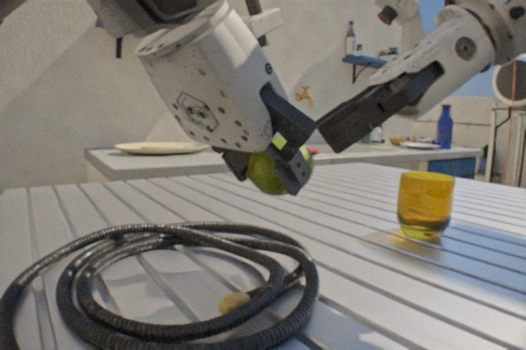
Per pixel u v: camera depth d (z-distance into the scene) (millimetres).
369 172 1063
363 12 2223
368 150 2012
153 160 1083
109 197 638
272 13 284
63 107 1341
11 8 131
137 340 210
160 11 186
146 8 181
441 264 375
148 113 1548
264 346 222
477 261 378
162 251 396
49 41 1269
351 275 349
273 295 269
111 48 1414
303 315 253
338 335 245
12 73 1210
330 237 466
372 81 337
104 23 212
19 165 1272
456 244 437
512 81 2927
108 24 209
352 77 2237
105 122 1447
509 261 373
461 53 275
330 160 1344
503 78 2995
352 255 413
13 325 225
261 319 266
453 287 316
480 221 544
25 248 370
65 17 1288
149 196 671
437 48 271
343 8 2118
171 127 1618
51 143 1333
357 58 2059
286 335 235
